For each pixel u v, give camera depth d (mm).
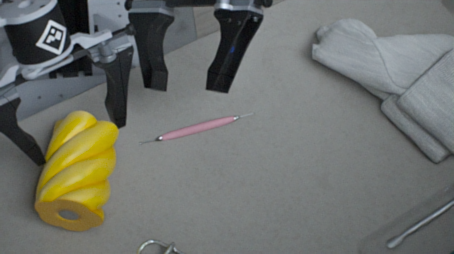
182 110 1164
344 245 1096
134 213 1099
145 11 1109
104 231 1087
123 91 1076
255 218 1105
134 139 1142
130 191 1111
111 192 1109
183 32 1554
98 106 1160
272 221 1105
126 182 1116
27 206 1095
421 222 1103
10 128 1041
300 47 1216
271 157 1142
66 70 1475
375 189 1131
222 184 1122
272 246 1091
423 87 1134
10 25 998
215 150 1142
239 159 1139
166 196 1111
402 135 1166
